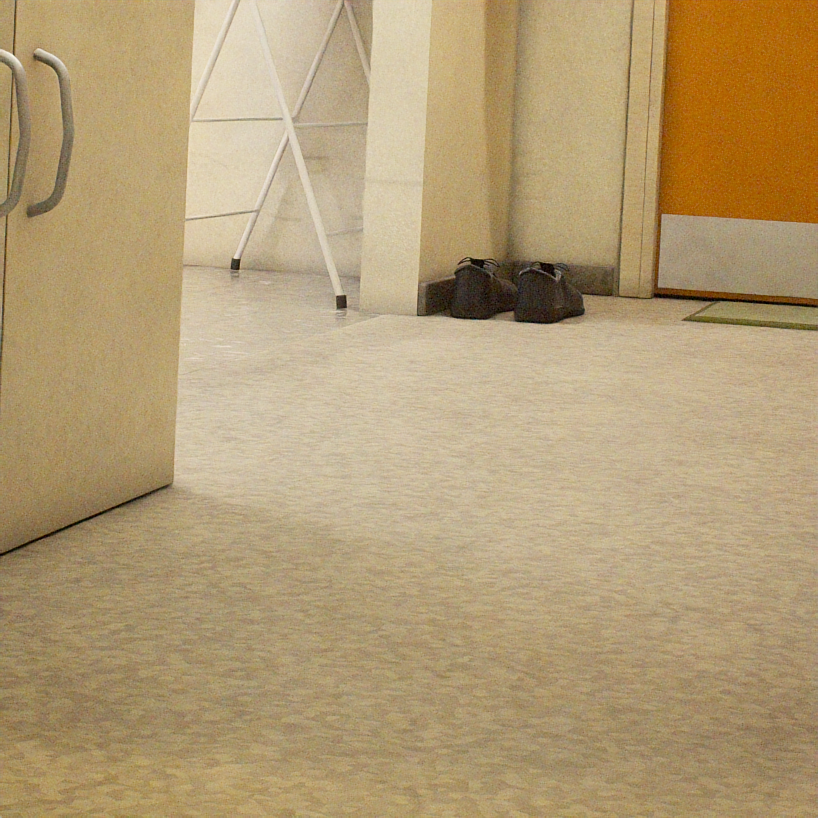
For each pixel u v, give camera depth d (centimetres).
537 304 398.7
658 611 184.8
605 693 159.2
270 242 477.3
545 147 460.9
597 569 199.6
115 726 145.7
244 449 253.3
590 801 135.1
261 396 294.6
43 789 132.5
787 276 451.0
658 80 453.2
